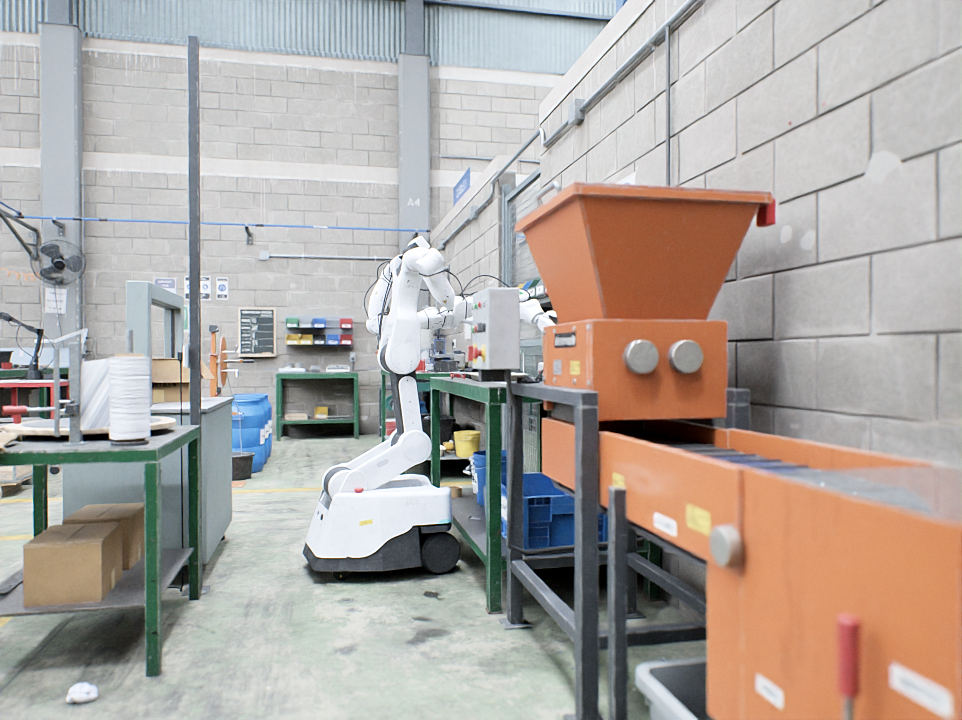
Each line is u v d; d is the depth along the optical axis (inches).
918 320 65.07
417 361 132.62
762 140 88.17
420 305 364.31
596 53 141.09
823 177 77.32
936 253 63.09
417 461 132.70
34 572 87.84
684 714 56.99
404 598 115.92
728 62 95.46
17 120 333.07
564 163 160.81
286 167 358.05
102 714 78.30
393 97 369.01
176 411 121.44
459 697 82.01
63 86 329.45
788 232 83.19
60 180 329.46
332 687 84.59
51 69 328.36
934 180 63.32
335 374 343.03
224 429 145.10
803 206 80.61
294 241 359.26
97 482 119.33
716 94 98.41
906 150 66.35
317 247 361.70
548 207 80.35
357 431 345.37
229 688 84.40
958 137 60.85
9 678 87.21
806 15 80.00
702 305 79.58
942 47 62.50
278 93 357.17
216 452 134.33
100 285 340.93
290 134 358.48
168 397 138.47
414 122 363.03
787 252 83.50
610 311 77.57
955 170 61.15
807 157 79.94
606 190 72.91
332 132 362.83
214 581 125.05
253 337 354.79
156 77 345.37
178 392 138.77
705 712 66.54
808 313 79.95
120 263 342.64
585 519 74.77
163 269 346.64
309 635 100.51
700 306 79.56
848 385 73.79
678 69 109.16
